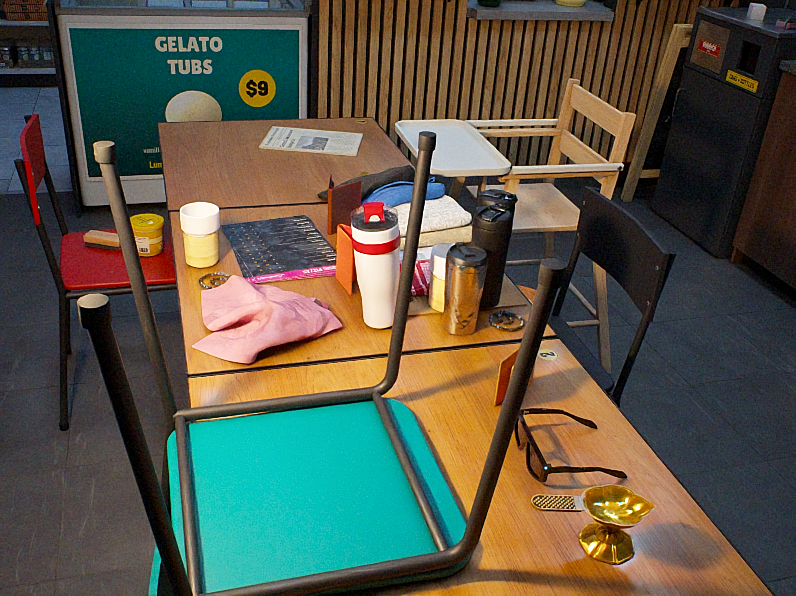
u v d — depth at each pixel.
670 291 3.367
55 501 2.111
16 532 2.011
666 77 3.803
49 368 2.620
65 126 3.418
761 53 3.275
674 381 2.784
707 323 3.151
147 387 2.565
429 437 1.275
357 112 3.757
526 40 3.816
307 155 2.367
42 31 5.509
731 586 1.049
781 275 3.332
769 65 3.239
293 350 1.466
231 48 3.477
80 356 2.689
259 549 1.030
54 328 2.827
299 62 3.588
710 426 2.573
